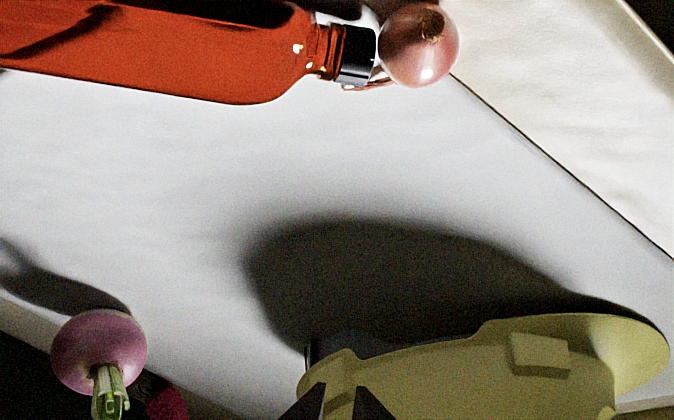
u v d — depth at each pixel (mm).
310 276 939
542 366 898
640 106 709
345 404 942
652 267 856
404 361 922
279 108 758
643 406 1061
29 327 1102
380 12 671
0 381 2630
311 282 947
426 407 899
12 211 918
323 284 947
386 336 1010
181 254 938
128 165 839
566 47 674
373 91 729
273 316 1008
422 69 635
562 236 838
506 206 816
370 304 965
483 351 908
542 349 904
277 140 788
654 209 798
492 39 677
